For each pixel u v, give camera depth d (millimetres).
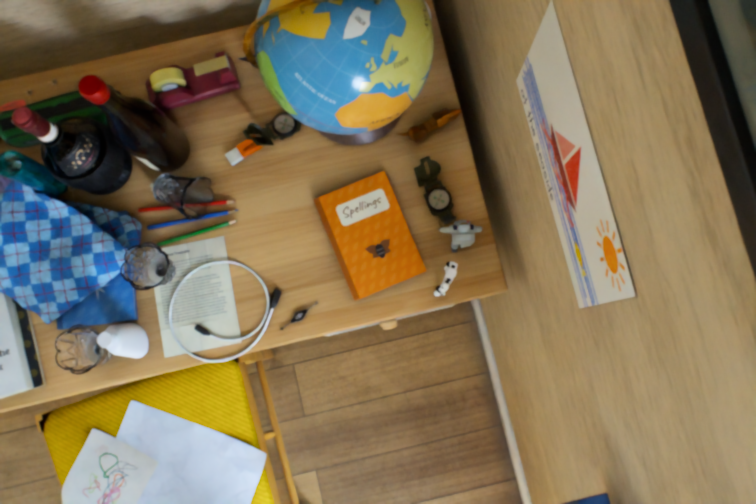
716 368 512
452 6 1208
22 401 1125
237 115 1185
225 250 1154
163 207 1159
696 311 523
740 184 381
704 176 461
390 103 933
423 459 1819
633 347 685
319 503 1807
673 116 485
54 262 1103
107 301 1131
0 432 1840
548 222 901
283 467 1648
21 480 1823
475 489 1808
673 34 457
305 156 1174
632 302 657
